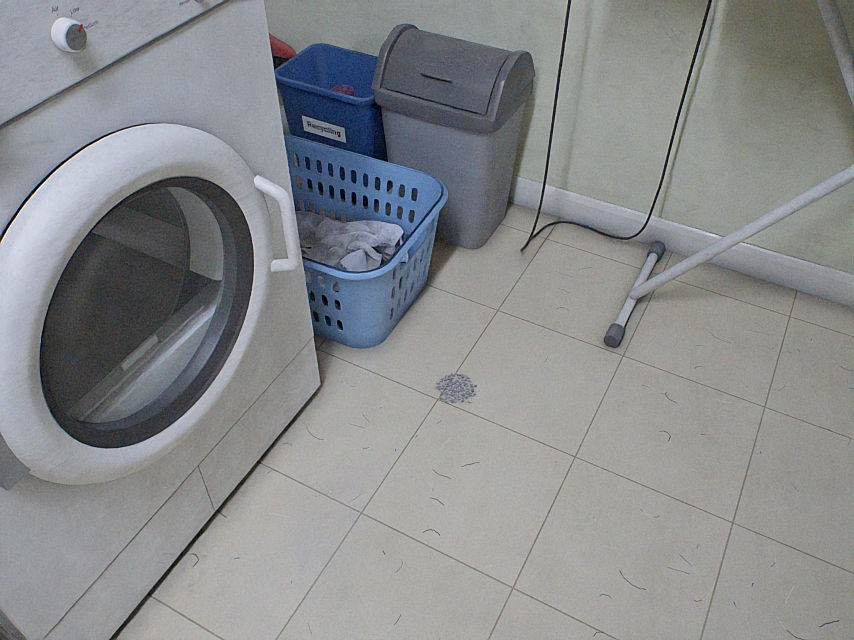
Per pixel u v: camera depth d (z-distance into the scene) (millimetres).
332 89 1965
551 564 1329
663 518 1394
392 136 1805
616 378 1635
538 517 1395
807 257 1783
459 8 1813
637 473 1463
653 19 1611
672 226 1896
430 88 1687
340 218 1921
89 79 820
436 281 1858
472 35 1841
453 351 1692
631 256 1927
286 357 1416
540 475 1460
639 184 1877
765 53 1546
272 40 2067
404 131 1776
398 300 1805
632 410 1573
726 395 1602
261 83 1081
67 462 919
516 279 1864
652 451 1500
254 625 1252
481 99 1644
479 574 1316
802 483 1447
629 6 1618
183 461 1227
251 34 1027
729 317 1769
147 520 1192
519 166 2017
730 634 1242
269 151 1153
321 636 1239
